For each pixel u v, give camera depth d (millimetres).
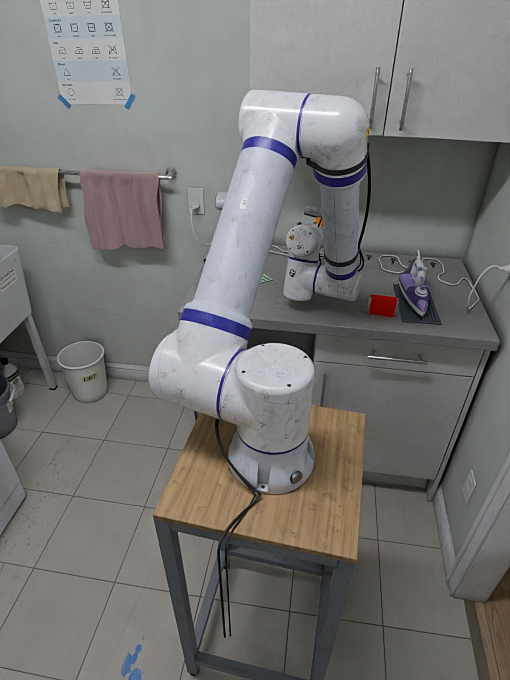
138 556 1810
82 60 1725
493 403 1510
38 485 2072
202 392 929
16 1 1642
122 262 2225
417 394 1686
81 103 1820
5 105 1868
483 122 1381
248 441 952
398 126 1424
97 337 2529
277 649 1549
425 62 1315
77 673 1481
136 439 2303
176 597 1158
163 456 2218
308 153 1032
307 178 1862
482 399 1609
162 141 1862
